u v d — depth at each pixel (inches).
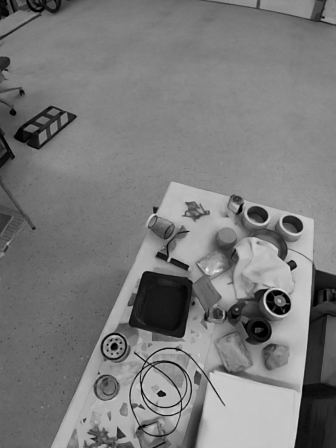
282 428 24.05
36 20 174.01
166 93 112.97
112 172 85.50
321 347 47.75
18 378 51.60
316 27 176.24
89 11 181.86
